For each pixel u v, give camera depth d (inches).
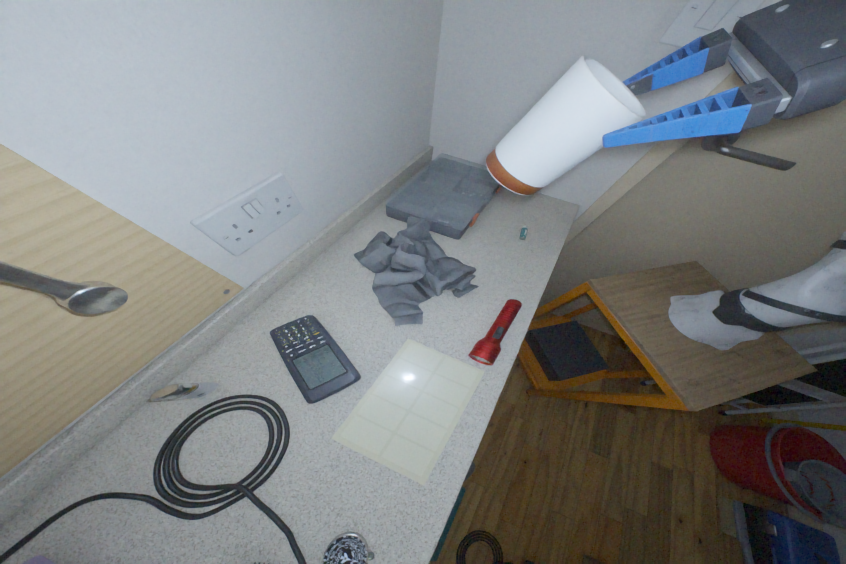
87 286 8.05
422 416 15.07
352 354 16.69
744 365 23.08
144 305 11.34
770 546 36.98
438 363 16.85
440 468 13.81
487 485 40.47
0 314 7.85
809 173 20.28
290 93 12.14
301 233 18.35
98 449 12.91
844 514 34.53
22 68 6.25
